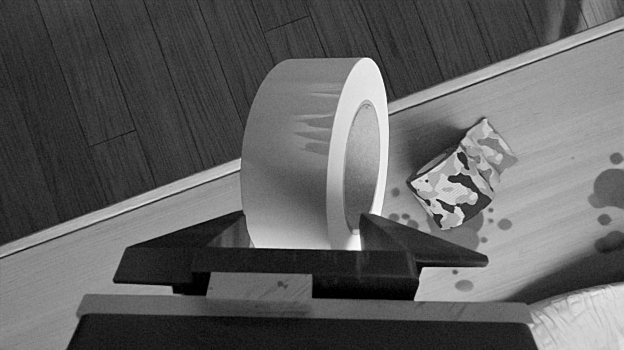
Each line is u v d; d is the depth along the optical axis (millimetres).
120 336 87
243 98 1197
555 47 391
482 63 1192
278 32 1200
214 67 1200
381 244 144
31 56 1206
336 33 1198
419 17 1203
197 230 133
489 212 388
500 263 387
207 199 391
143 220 391
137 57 1203
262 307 91
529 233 387
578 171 388
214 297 89
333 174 167
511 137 389
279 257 97
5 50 1208
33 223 1195
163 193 392
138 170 1195
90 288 390
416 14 1197
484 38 1194
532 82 390
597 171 387
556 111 389
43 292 390
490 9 1196
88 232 391
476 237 387
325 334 88
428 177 337
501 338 88
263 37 1201
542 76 390
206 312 92
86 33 1206
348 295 99
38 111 1203
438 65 1194
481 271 387
